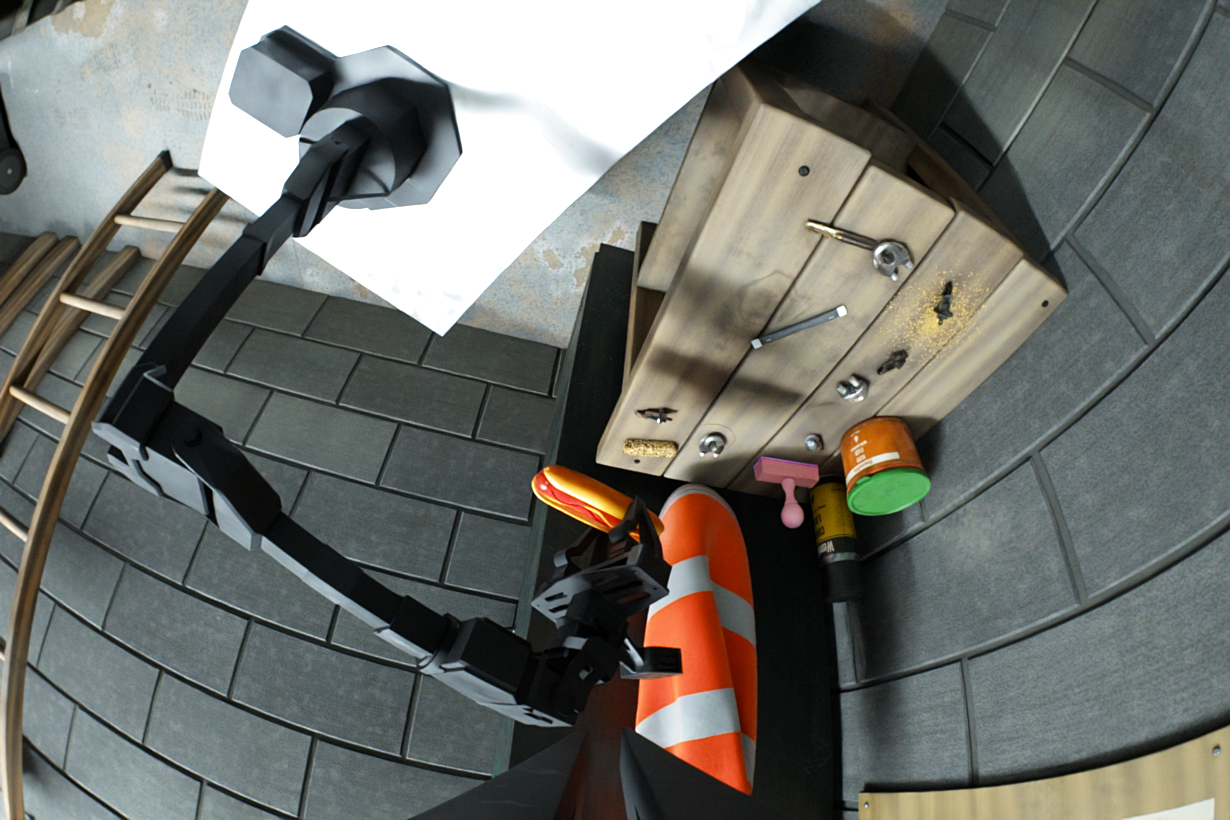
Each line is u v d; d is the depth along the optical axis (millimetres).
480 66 416
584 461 807
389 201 538
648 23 376
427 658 272
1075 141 391
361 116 383
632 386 612
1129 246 325
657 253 916
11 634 359
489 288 1360
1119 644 262
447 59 409
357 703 785
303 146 404
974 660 439
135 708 566
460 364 1381
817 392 591
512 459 1243
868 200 382
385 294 671
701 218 445
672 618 535
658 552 419
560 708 301
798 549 809
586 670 344
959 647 470
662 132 971
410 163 459
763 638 691
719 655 487
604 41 393
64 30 513
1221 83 149
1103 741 230
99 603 651
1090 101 353
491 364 1413
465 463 1198
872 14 692
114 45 633
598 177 515
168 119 867
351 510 1032
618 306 1073
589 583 390
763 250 440
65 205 1017
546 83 431
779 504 859
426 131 466
